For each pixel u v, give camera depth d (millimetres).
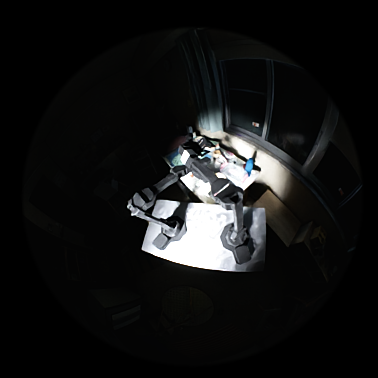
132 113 2057
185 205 863
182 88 1109
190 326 713
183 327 707
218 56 332
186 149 457
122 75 950
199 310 874
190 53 327
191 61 430
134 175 2636
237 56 240
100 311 313
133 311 638
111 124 1899
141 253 1507
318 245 433
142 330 609
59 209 1455
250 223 675
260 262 516
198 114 1184
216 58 368
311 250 489
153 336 536
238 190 357
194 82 712
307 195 637
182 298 1020
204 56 349
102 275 1308
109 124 1858
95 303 367
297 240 705
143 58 484
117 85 1129
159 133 2472
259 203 1086
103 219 2096
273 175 987
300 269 677
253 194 1558
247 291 912
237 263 552
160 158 2100
